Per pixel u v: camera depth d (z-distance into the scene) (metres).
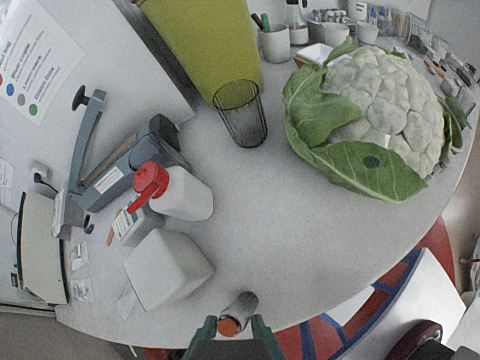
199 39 0.175
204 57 0.204
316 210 0.211
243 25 0.176
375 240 0.170
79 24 0.082
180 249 0.189
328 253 0.186
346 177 0.134
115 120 0.275
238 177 0.264
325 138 0.137
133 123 0.304
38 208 0.313
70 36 0.087
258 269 0.205
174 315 0.208
